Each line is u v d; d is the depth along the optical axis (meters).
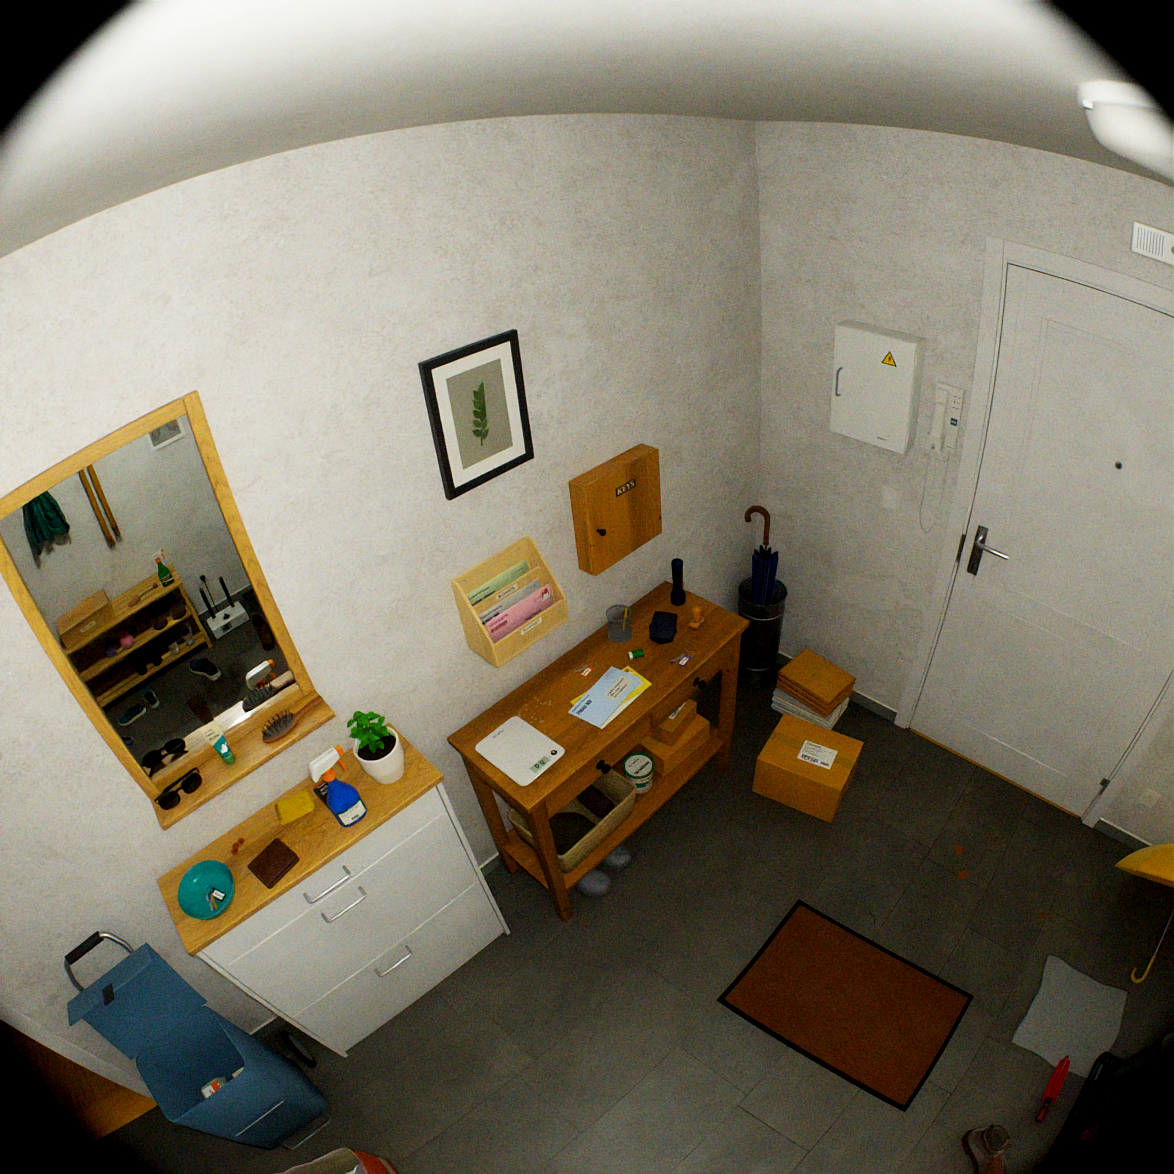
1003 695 2.267
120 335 0.910
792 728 2.560
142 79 0.259
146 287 0.909
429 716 1.876
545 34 0.458
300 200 1.050
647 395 2.023
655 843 2.451
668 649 2.155
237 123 0.544
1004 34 0.300
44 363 0.815
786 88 0.895
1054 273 1.421
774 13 0.381
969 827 2.271
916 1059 1.570
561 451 1.856
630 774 2.357
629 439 2.043
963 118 0.955
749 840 2.411
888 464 2.229
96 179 0.503
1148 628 1.659
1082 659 1.922
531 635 1.848
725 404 2.346
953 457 2.013
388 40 0.383
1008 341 1.656
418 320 1.371
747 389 2.414
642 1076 1.705
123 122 0.336
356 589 1.538
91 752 1.126
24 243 0.659
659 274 1.845
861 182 1.721
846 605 2.699
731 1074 1.672
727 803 2.564
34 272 0.727
